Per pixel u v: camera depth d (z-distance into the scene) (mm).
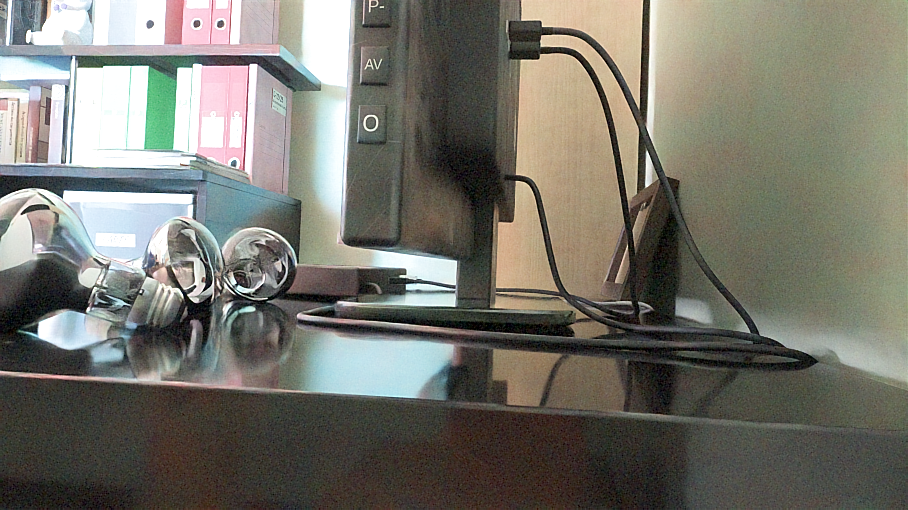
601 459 192
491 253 585
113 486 211
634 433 191
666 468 190
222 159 1617
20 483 215
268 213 1643
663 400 214
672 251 858
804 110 457
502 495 195
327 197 1884
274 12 1836
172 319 353
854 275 378
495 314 462
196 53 1608
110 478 211
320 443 203
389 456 200
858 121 380
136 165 1314
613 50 1090
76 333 329
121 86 1656
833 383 264
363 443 201
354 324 415
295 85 1848
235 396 207
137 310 344
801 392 240
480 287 584
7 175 1366
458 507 197
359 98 252
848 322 383
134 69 1655
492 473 196
